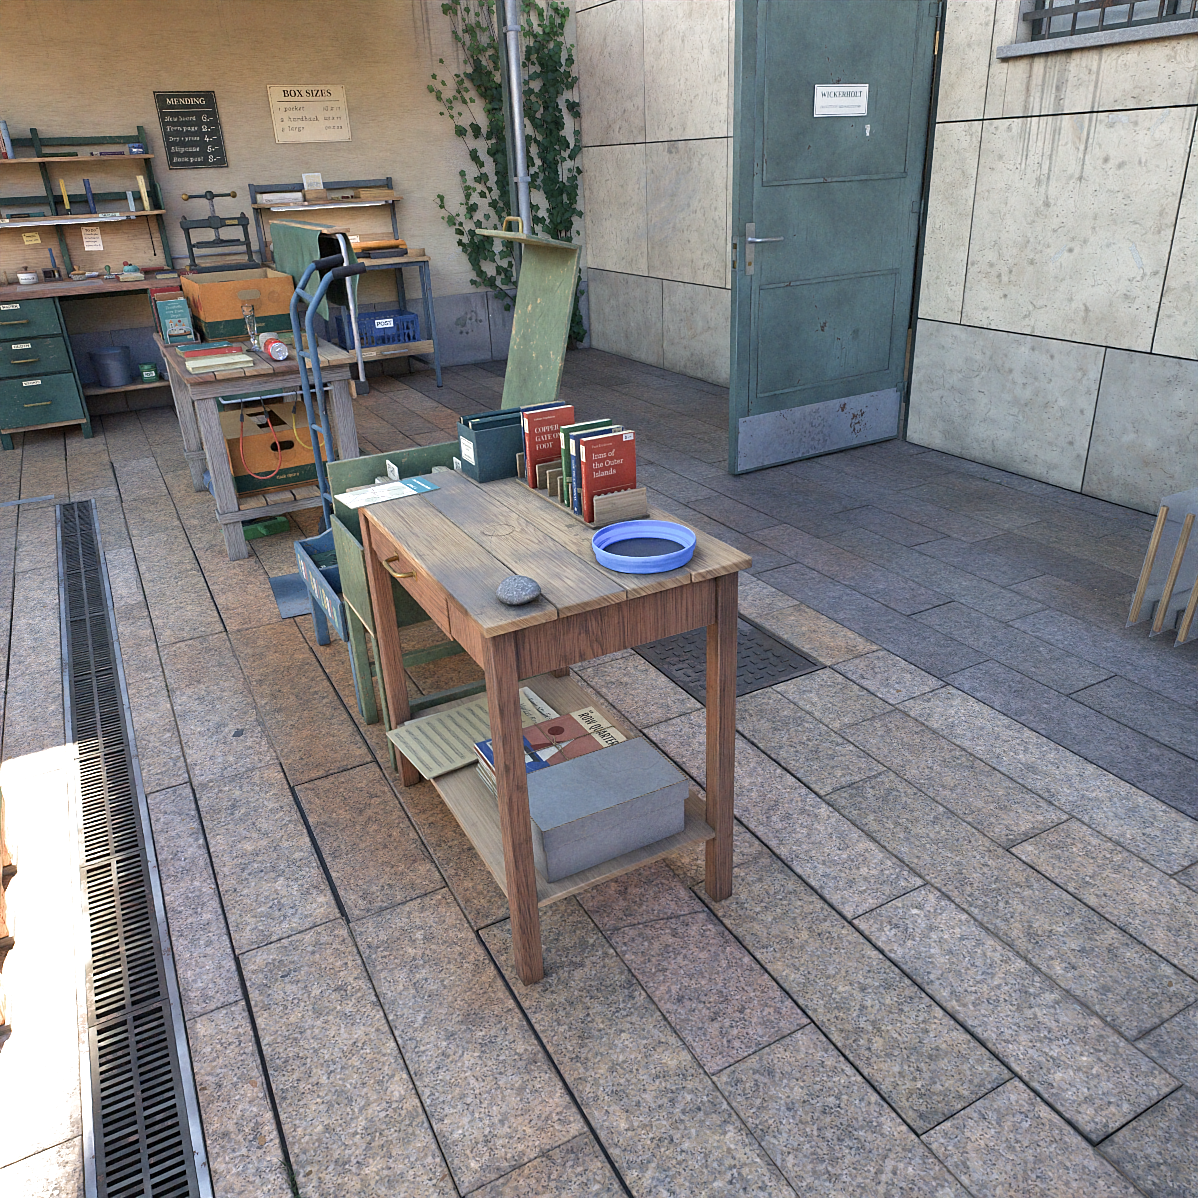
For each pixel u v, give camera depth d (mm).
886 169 4350
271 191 6317
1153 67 3459
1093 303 3870
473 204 6934
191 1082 1621
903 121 4306
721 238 5936
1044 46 3766
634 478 1826
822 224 4273
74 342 6066
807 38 3916
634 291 6994
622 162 6737
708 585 1661
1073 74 3726
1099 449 3996
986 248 4257
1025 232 4067
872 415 4834
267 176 6275
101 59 5650
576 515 1853
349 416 3820
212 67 5923
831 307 4462
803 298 4361
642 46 6205
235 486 3813
